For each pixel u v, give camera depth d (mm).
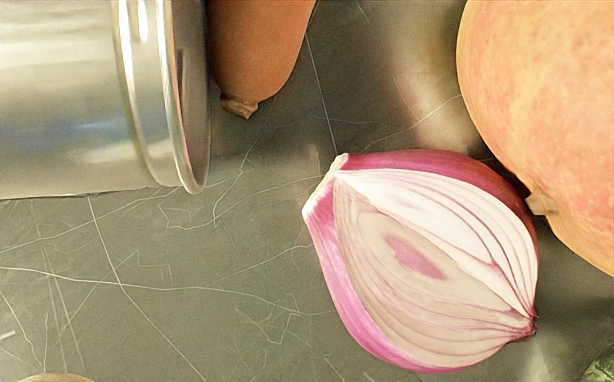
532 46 245
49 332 318
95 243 323
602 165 232
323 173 329
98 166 251
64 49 236
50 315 319
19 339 318
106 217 324
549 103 240
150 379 317
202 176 290
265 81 307
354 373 319
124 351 318
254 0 297
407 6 339
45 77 236
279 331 320
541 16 246
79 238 323
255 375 318
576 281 325
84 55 236
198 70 329
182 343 319
